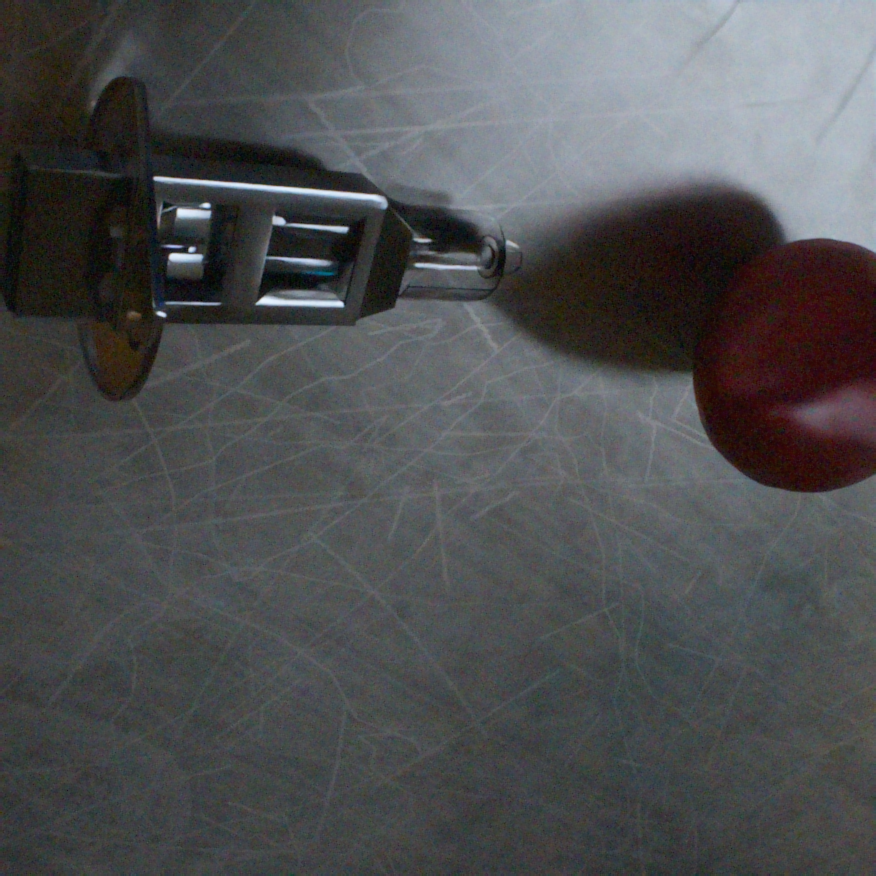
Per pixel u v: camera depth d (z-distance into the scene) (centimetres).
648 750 15.2
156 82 8.9
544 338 11.2
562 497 12.4
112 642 12.0
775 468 9.6
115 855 13.9
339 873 15.1
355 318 9.4
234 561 11.8
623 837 16.2
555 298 11.0
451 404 11.3
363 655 12.9
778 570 13.9
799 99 10.4
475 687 13.7
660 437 12.2
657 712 14.8
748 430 9.2
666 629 13.9
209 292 9.2
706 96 10.2
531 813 15.4
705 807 16.3
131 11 8.6
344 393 11.0
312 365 10.7
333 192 8.7
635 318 11.3
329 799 14.2
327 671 12.9
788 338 9.3
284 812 14.1
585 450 12.1
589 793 15.4
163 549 11.5
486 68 9.5
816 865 18.1
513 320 11.0
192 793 13.5
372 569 12.3
